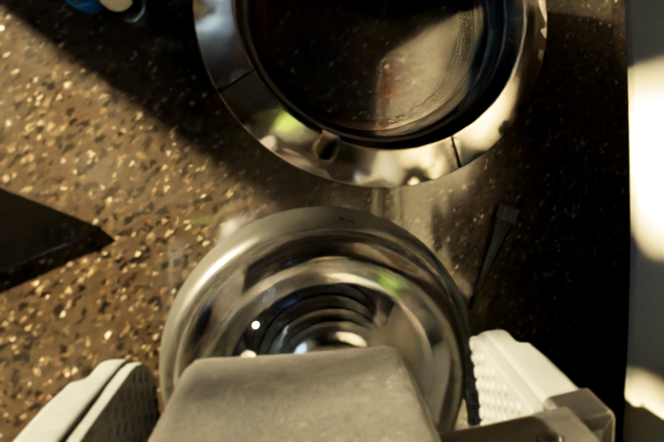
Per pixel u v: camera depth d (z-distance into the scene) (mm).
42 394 140
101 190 158
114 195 159
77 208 154
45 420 77
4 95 148
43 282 145
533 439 72
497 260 215
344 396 52
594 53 250
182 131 172
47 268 147
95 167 158
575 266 230
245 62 143
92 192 156
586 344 228
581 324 228
